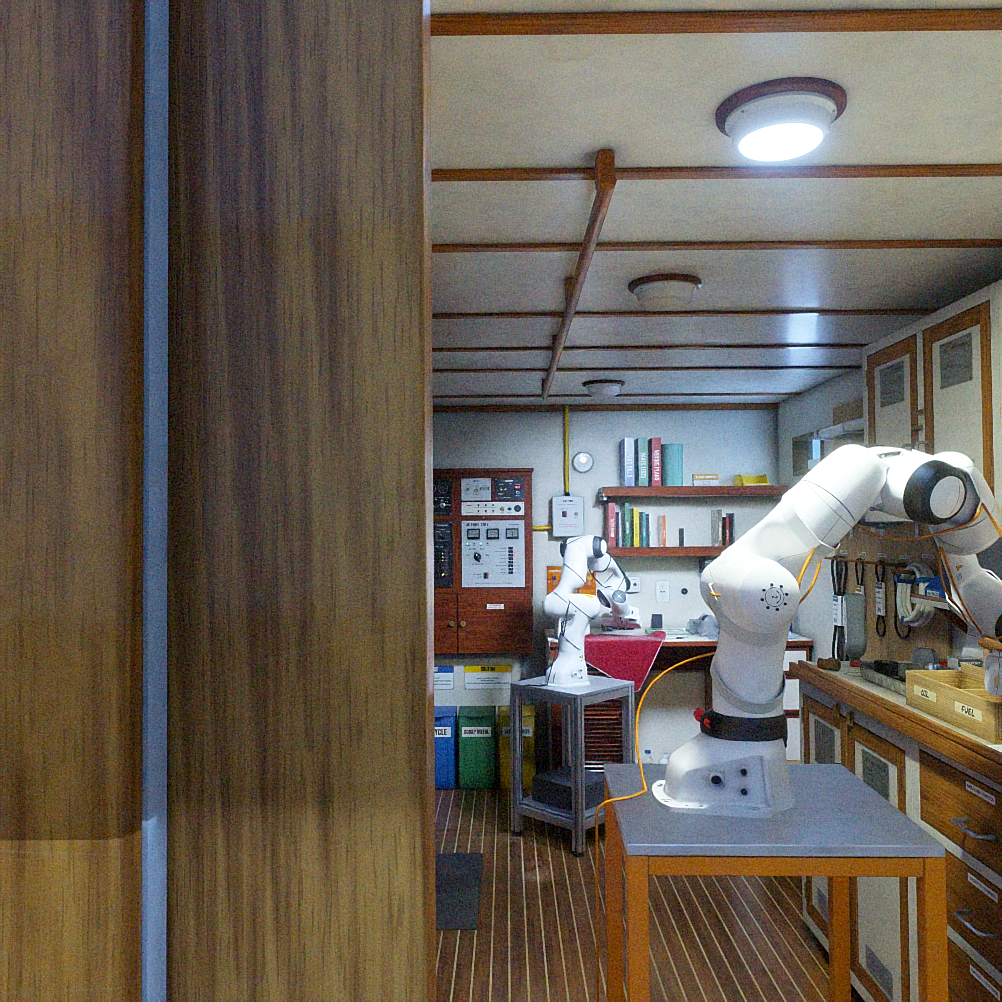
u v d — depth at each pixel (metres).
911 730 2.000
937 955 1.180
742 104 1.338
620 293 2.490
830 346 3.232
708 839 1.215
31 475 0.206
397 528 0.234
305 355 0.235
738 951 2.756
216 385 0.235
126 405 0.208
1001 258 2.185
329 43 0.237
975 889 1.791
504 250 2.058
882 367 2.751
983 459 2.166
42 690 0.205
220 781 0.232
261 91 0.237
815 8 1.113
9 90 0.209
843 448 1.405
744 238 2.015
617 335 3.049
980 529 1.465
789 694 4.270
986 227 1.953
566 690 3.632
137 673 0.211
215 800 0.232
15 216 0.208
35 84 0.209
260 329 0.235
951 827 1.886
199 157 0.237
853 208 1.827
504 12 1.116
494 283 2.376
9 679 0.205
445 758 4.460
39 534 0.206
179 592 0.234
